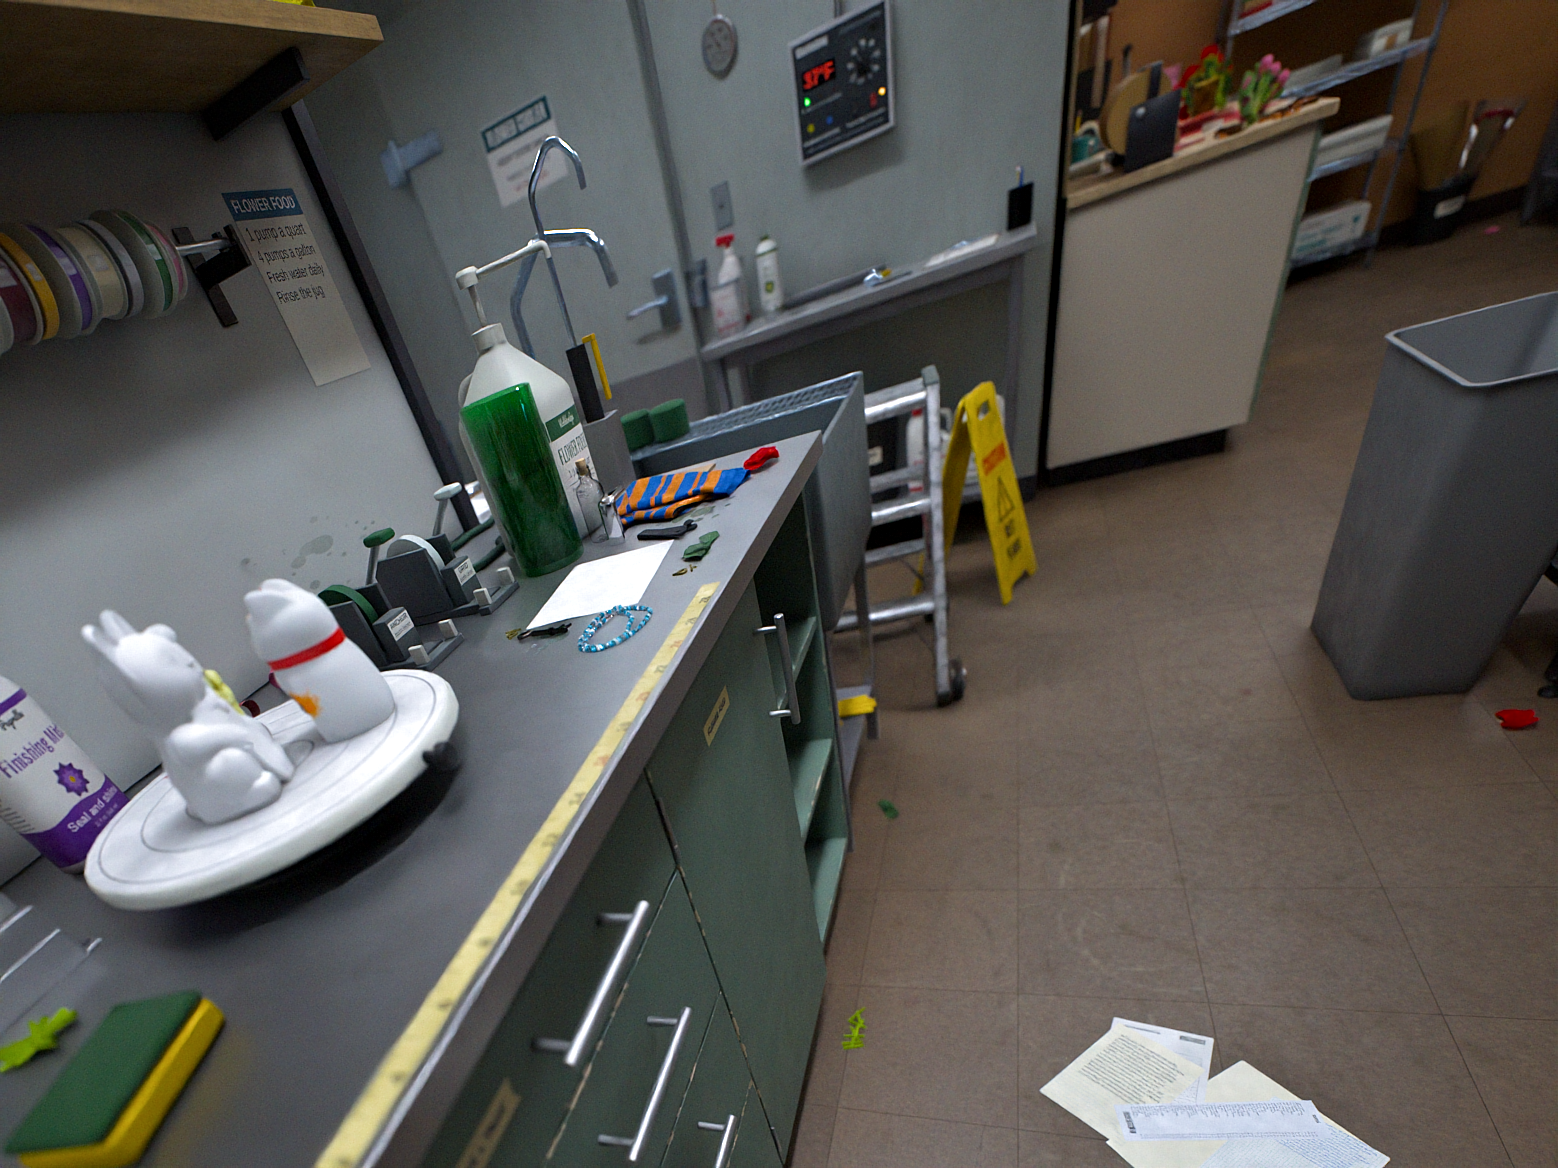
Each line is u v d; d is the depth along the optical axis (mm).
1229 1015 1223
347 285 1123
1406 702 1609
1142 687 1931
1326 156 3764
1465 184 3758
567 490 1026
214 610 952
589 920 561
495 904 463
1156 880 1468
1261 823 1491
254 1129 382
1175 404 2763
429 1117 377
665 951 697
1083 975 1362
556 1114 528
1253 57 3842
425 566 933
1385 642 1552
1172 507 2629
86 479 813
